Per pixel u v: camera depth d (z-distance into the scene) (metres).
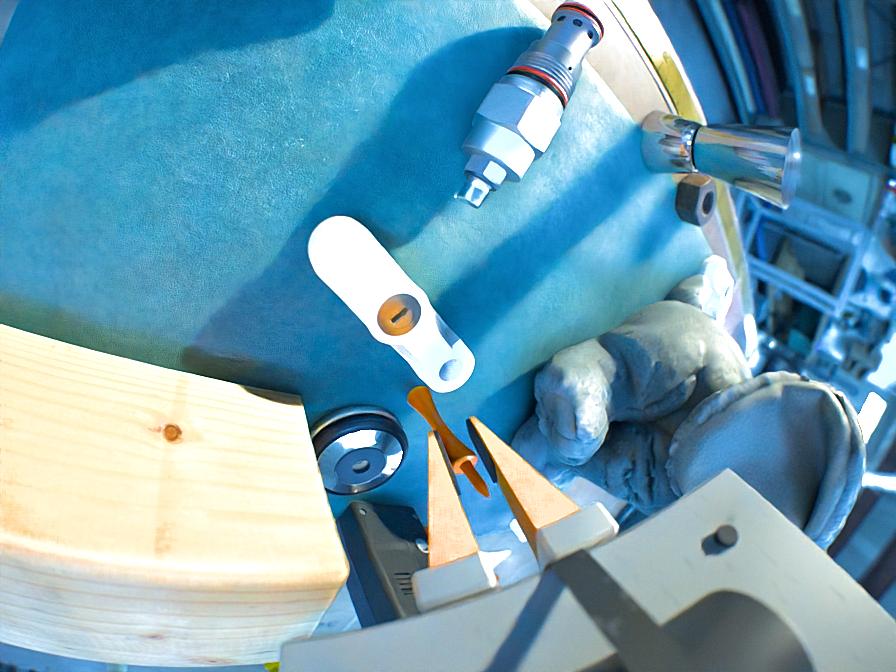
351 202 0.122
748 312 0.410
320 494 0.106
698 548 0.060
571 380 0.178
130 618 0.056
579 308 0.210
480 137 0.111
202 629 0.070
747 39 0.867
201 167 0.092
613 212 0.183
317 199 0.116
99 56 0.055
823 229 1.904
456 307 0.168
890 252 1.273
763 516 0.059
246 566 0.070
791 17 0.594
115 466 0.069
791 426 0.118
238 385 0.131
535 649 0.053
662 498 0.164
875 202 0.927
